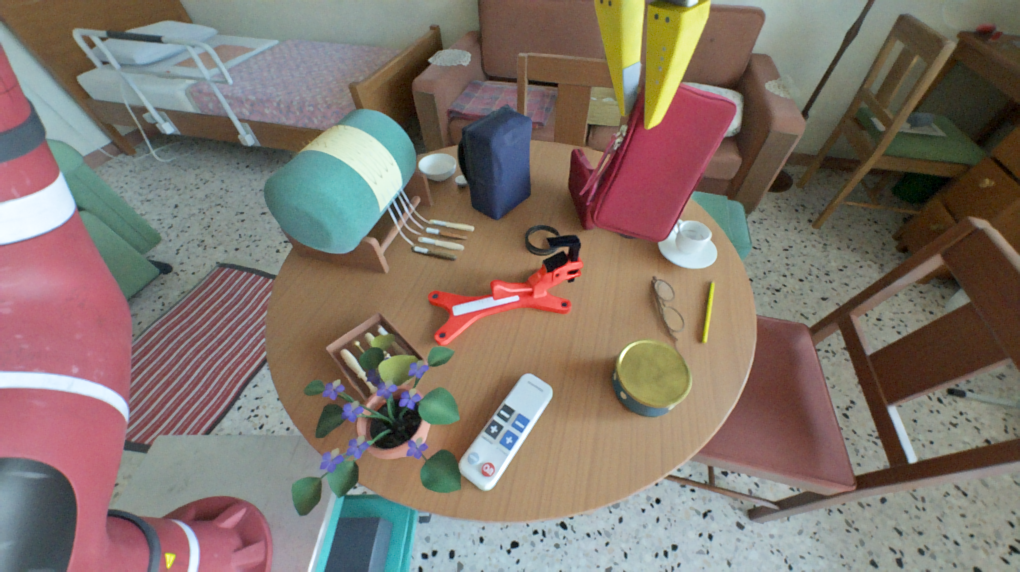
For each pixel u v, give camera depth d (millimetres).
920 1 1660
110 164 2330
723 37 1697
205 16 2556
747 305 663
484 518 450
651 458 495
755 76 1719
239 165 2322
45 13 1939
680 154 410
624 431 518
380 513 906
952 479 598
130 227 1535
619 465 489
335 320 642
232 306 1588
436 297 659
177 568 376
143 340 1472
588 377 571
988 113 1901
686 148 406
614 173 426
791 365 888
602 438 512
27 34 1886
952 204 1549
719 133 397
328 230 602
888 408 722
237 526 484
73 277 304
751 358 593
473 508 457
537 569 1007
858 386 1354
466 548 1038
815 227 1918
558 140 1373
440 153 1002
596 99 1734
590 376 573
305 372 577
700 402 545
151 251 1818
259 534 478
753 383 859
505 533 1061
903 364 717
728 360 591
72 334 287
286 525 493
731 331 627
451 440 510
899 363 726
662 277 707
